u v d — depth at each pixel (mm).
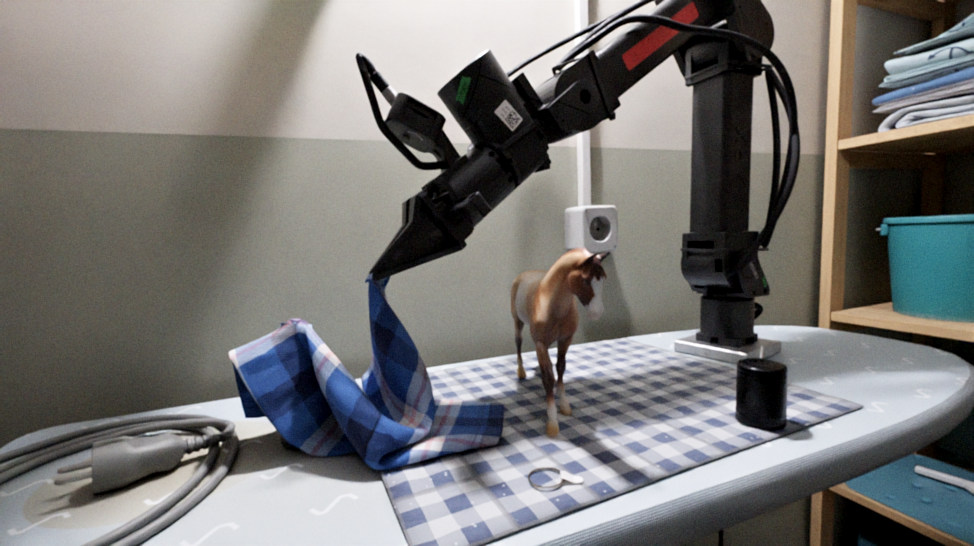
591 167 673
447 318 609
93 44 447
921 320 753
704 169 518
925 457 947
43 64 435
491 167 377
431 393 349
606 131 677
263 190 514
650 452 313
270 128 511
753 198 803
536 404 414
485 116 374
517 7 608
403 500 271
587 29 566
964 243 707
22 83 430
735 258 503
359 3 534
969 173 928
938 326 709
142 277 479
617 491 269
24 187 437
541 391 443
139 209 473
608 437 340
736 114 492
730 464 298
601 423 364
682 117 728
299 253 534
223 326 511
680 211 743
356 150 547
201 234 495
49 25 434
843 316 836
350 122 542
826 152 839
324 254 544
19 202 437
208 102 487
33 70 432
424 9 563
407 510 260
